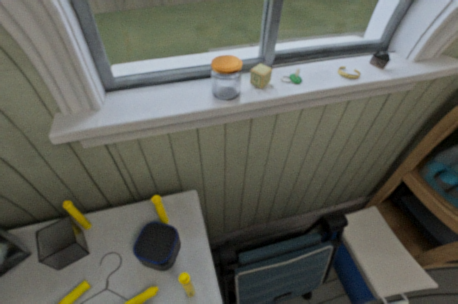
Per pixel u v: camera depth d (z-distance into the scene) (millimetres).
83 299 579
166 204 753
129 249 663
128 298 582
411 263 1156
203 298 586
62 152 675
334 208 1518
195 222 715
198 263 641
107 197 874
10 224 842
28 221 857
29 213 829
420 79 720
